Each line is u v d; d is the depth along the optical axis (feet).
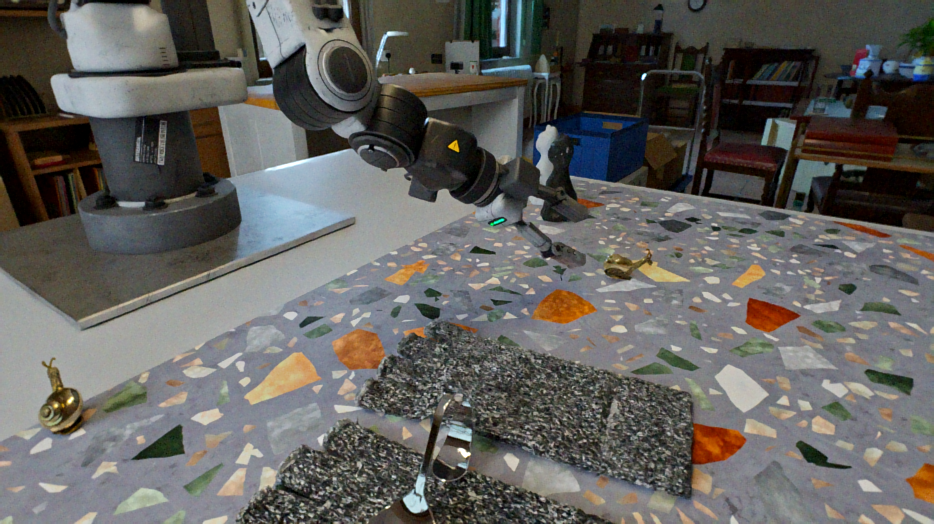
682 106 21.609
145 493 0.932
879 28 17.299
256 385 1.216
